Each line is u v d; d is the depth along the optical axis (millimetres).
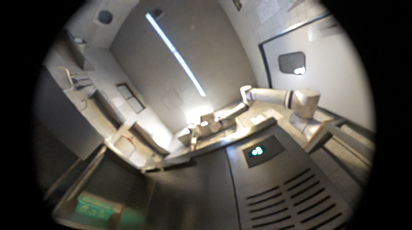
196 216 155
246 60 1114
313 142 160
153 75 1322
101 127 594
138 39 694
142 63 1085
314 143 155
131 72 1154
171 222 154
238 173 212
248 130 295
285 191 93
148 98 1668
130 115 1186
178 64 1236
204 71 1357
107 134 671
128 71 1116
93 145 272
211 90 1625
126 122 1066
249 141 273
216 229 106
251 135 284
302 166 96
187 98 1743
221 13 496
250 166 203
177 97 1714
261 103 1215
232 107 1675
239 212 122
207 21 632
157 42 847
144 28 567
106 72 655
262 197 120
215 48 1022
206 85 1555
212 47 1011
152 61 1107
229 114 831
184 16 543
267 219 74
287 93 327
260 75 1092
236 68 1266
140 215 199
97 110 552
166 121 2131
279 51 426
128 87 1249
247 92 694
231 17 500
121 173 684
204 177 263
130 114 1190
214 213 146
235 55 1081
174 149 1677
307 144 195
